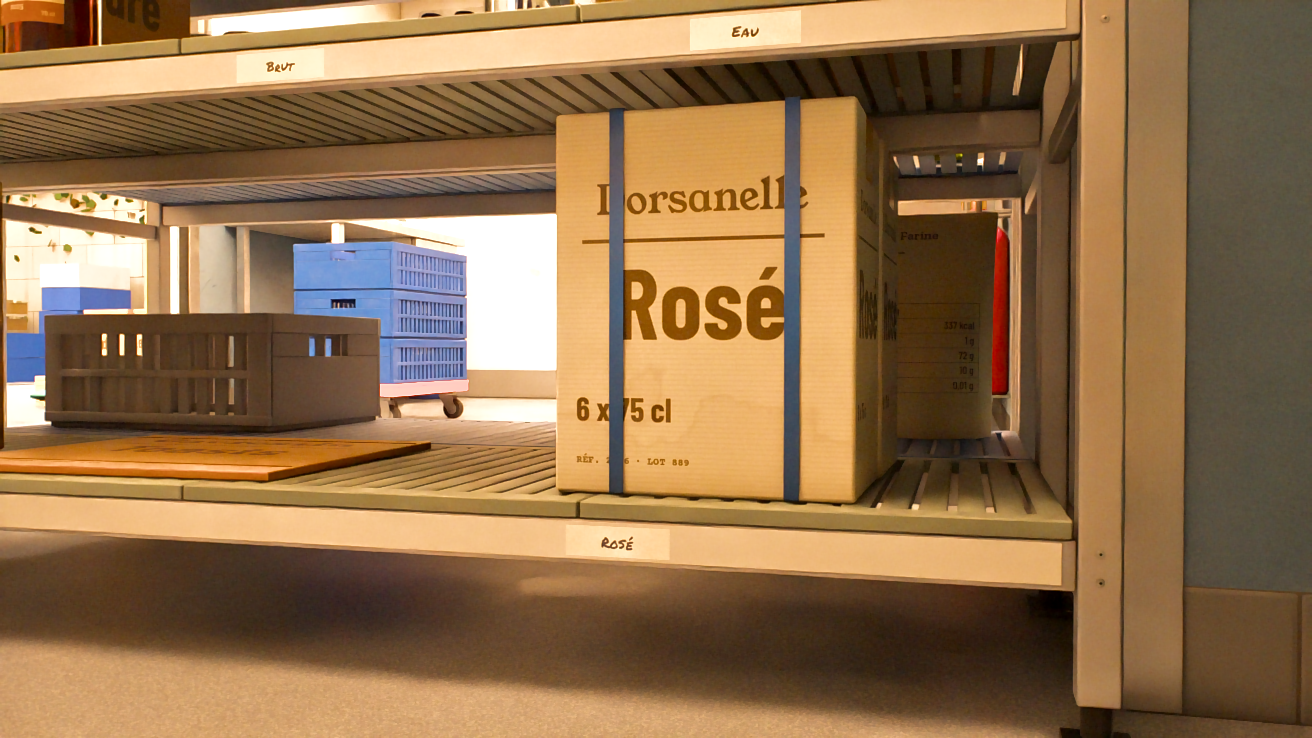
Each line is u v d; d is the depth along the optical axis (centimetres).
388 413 392.1
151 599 123.3
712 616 116.0
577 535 87.4
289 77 93.7
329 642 105.4
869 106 118.3
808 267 86.2
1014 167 157.7
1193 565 84.4
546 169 136.3
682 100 115.6
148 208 200.3
